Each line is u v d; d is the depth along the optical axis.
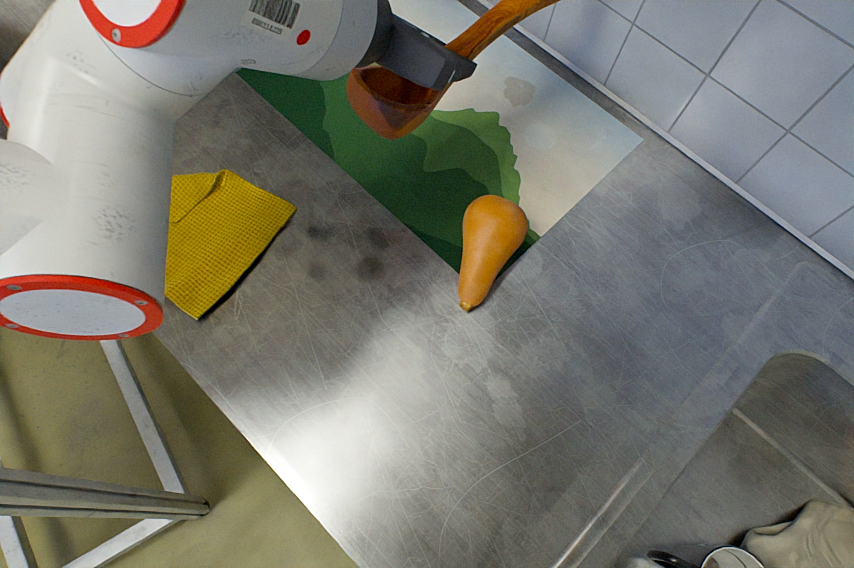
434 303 0.591
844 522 0.687
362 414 0.545
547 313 0.591
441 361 0.568
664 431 0.547
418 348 0.572
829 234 0.608
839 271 0.624
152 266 0.274
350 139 0.662
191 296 0.574
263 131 0.663
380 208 0.630
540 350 0.576
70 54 0.273
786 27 0.502
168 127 0.312
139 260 0.265
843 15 0.465
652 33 0.602
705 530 0.678
